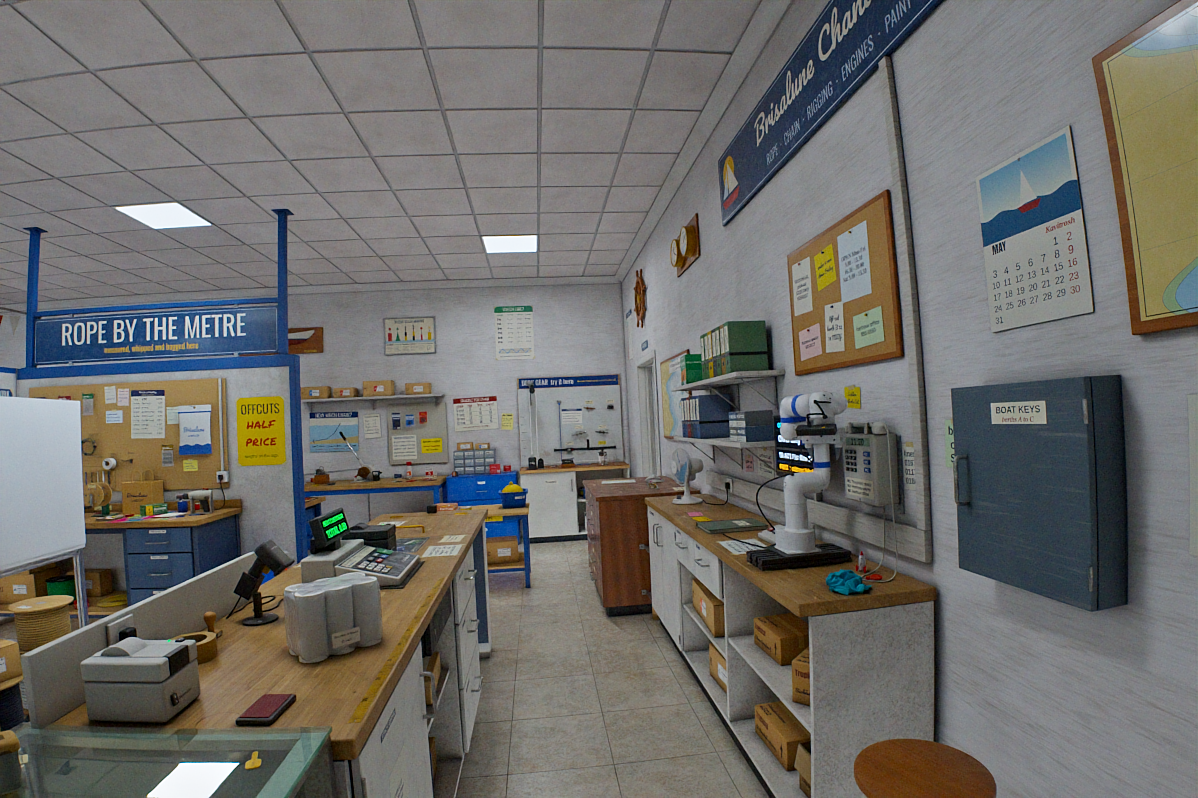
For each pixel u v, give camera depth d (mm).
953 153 1503
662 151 3963
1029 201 1257
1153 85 908
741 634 2391
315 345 7071
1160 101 899
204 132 3250
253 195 4251
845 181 2073
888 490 1829
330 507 7033
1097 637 1113
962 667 1544
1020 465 1219
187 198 4160
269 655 1318
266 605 1720
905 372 1789
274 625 1534
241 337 4532
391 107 3197
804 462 2128
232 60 2617
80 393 4324
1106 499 1044
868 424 1875
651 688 2973
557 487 6843
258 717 987
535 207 4915
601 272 7238
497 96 3166
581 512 7320
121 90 2714
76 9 2083
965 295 1503
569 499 6852
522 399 7294
